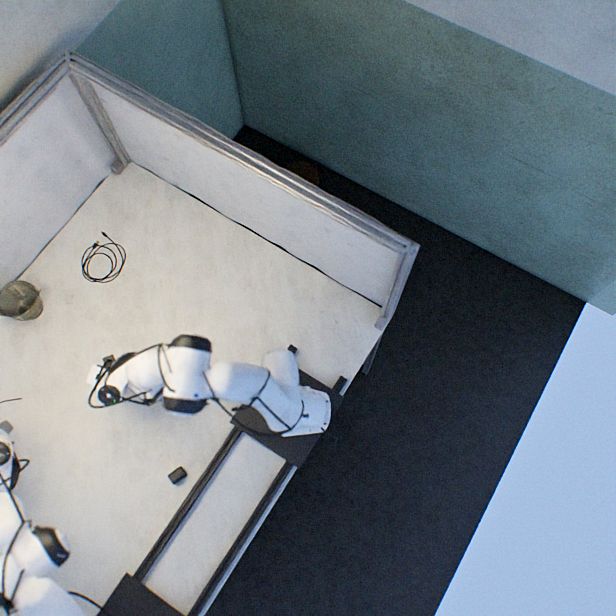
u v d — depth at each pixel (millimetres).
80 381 2149
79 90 2023
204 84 2985
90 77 1875
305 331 2206
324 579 2757
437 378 3074
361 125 2970
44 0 1893
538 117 2297
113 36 2247
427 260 3299
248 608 2719
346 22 2430
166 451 2063
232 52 3047
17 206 2085
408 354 3118
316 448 2959
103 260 2310
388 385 3063
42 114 1965
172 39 2572
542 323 3170
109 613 1723
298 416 1703
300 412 1715
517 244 3102
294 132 3375
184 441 2074
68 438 2081
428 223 3377
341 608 2716
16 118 1818
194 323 2220
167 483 2027
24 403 2123
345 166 3384
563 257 2977
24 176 2036
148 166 2414
